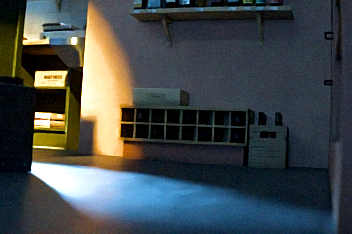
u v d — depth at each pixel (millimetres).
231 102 3054
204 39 3129
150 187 1394
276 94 2976
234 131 2891
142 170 2052
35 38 4657
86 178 1558
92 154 3301
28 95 1634
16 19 2140
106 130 3289
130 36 3280
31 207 903
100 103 3314
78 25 4524
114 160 2707
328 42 2900
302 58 2942
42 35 4156
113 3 3334
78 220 804
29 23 4690
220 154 2811
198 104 3115
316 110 2899
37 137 4021
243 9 2841
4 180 1334
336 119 1767
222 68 3084
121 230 742
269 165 2644
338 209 745
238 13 2915
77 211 896
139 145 2957
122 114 2986
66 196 1095
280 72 2976
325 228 822
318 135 2887
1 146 1545
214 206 1061
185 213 945
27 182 1327
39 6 4669
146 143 2945
